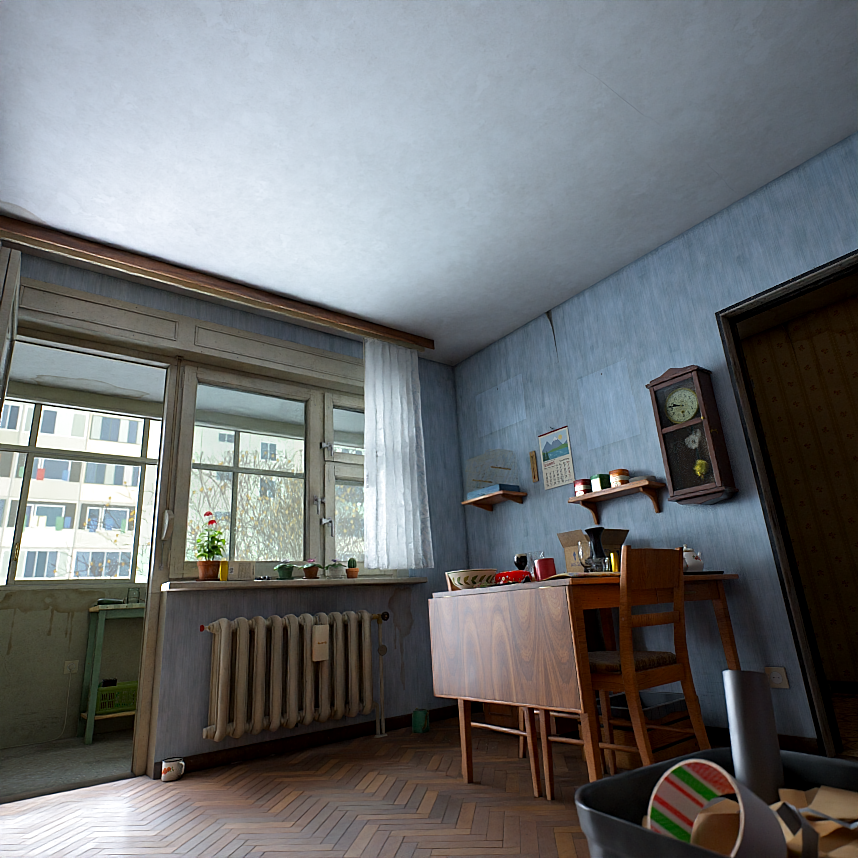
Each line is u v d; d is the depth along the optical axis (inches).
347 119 91.09
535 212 115.48
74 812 88.96
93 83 82.38
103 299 124.18
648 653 83.03
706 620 109.41
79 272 123.04
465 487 171.86
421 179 104.70
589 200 113.06
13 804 95.46
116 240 115.58
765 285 109.17
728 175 108.77
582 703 71.77
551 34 79.67
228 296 133.91
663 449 115.57
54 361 160.22
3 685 150.05
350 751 117.59
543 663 77.53
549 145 98.88
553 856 62.22
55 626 160.21
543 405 150.97
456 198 110.10
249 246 120.09
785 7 78.09
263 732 119.46
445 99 88.68
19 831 81.82
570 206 114.41
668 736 93.76
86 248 114.14
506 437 160.59
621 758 92.97
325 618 127.47
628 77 87.00
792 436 163.97
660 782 18.61
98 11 72.91
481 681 86.46
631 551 77.78
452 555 163.04
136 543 178.94
